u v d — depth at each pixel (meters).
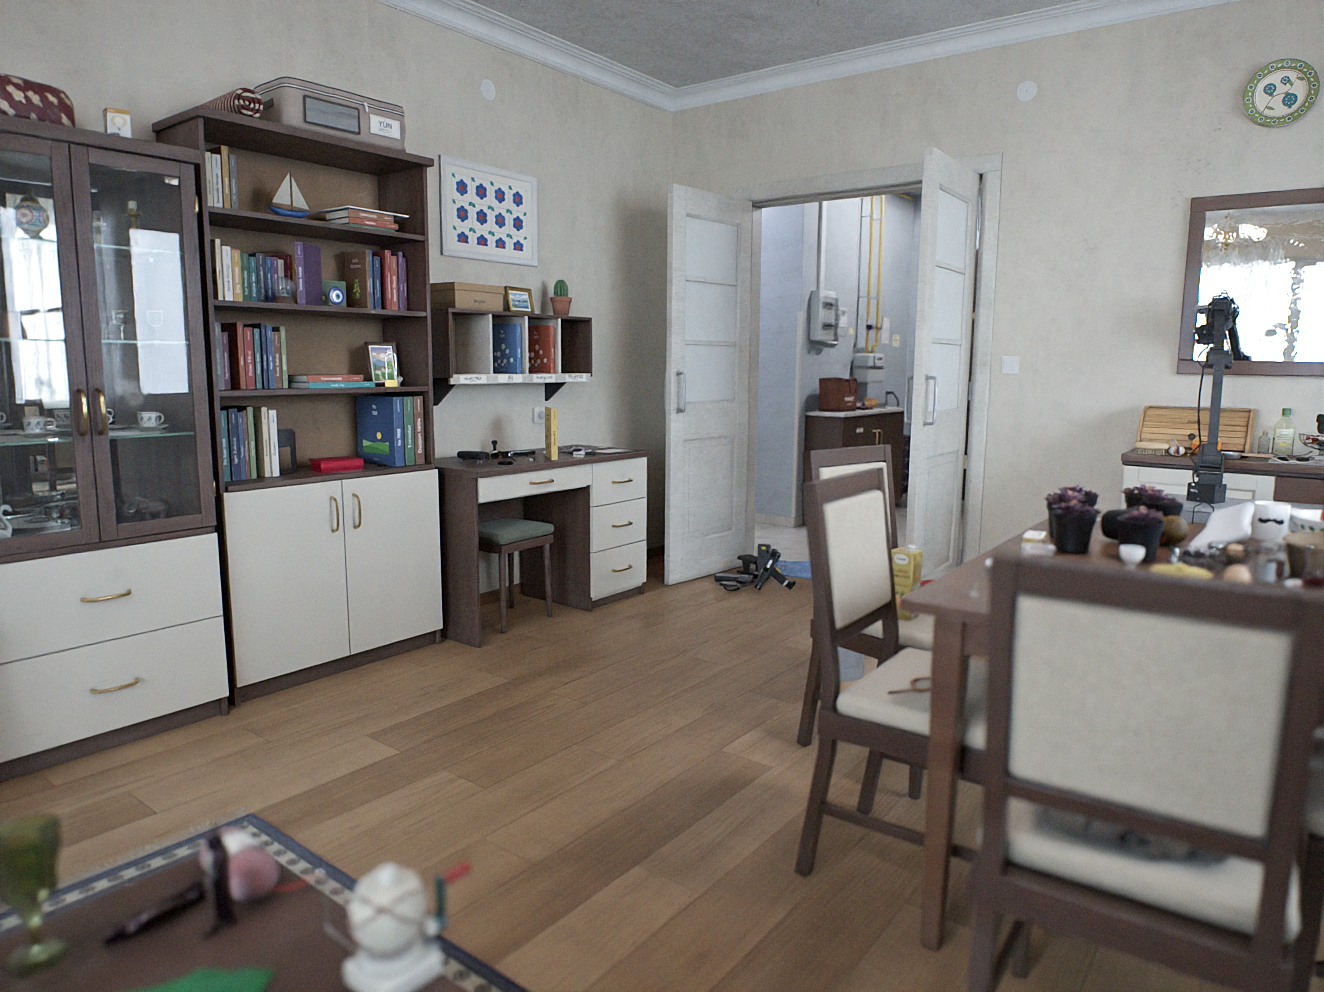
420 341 3.553
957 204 3.959
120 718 2.650
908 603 1.650
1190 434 3.444
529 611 4.226
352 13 3.462
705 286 4.697
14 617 2.399
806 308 6.294
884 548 2.182
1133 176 3.751
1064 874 1.298
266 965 1.072
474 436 4.191
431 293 3.833
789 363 6.333
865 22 3.982
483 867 2.072
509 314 3.978
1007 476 4.226
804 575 4.973
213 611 2.855
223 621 2.998
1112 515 2.175
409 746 2.725
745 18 3.956
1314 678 1.012
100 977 1.042
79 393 2.467
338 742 2.746
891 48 4.259
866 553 2.092
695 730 2.868
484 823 2.272
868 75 4.413
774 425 6.468
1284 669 1.034
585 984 1.679
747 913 1.905
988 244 4.142
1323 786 1.488
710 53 4.414
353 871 2.046
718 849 2.160
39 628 2.452
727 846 2.174
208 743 2.722
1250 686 1.058
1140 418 3.595
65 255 2.415
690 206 4.519
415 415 3.546
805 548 5.732
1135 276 3.792
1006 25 3.931
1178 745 1.125
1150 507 2.235
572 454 4.180
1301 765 1.044
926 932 1.785
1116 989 1.665
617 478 4.275
